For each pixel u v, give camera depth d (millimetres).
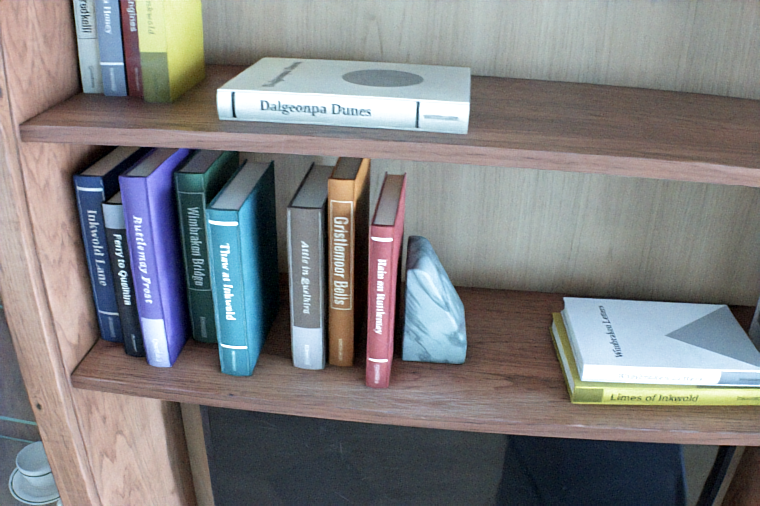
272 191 820
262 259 792
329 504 1051
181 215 754
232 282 715
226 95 625
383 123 618
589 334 780
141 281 728
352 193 698
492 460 974
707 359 736
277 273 879
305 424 981
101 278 778
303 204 715
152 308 742
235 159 844
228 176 819
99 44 692
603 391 729
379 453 991
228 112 631
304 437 992
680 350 752
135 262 719
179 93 714
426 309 769
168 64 676
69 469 794
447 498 1018
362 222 786
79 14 689
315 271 729
